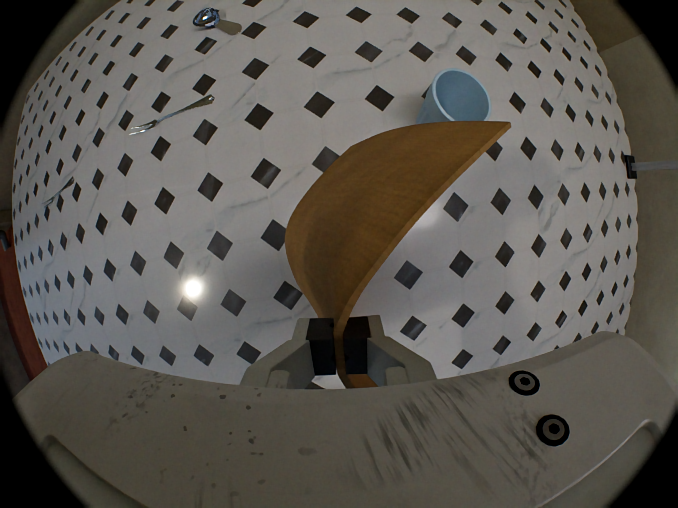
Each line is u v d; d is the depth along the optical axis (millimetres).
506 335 353
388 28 275
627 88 496
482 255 329
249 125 287
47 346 304
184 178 290
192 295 313
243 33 263
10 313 888
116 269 299
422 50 283
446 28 277
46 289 287
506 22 275
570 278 350
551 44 282
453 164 103
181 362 326
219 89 275
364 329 88
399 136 173
